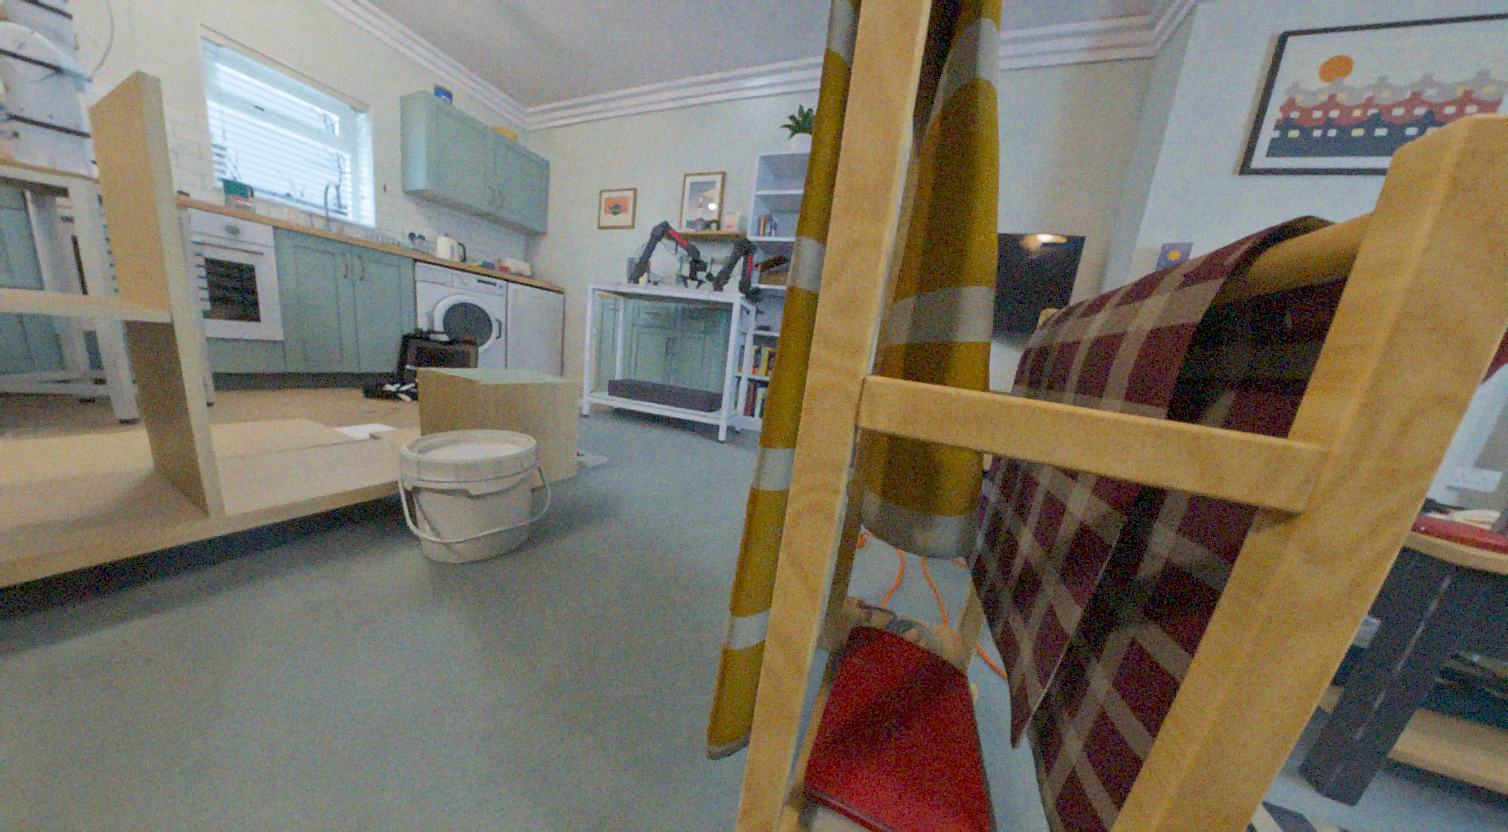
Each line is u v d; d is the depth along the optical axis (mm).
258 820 331
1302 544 135
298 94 2151
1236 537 210
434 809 364
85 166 1099
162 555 636
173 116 1679
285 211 2031
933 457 252
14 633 454
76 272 1282
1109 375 257
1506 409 1437
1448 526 433
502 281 2794
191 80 1702
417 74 2491
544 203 3252
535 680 527
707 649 634
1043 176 1956
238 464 762
